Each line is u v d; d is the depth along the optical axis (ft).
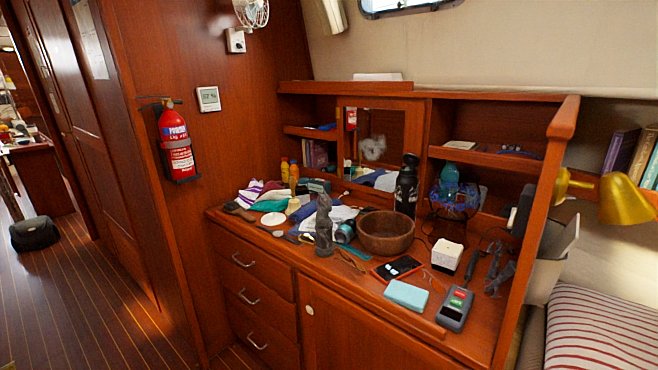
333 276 2.602
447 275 2.648
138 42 3.091
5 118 15.477
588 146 3.188
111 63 3.211
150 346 5.033
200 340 4.396
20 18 6.085
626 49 2.023
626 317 2.487
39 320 5.667
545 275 2.260
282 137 4.940
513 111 3.406
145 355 4.874
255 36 4.140
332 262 2.886
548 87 2.496
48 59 5.421
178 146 3.322
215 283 4.519
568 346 2.307
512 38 2.553
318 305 2.901
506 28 2.557
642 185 2.468
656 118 2.693
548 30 2.337
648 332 2.325
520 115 3.373
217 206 4.198
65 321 5.620
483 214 3.161
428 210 3.583
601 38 2.115
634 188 1.480
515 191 3.649
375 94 3.503
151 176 3.371
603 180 1.552
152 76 3.259
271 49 4.394
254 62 4.217
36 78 6.822
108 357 4.864
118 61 2.905
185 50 3.466
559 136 1.264
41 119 20.301
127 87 3.009
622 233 3.077
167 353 4.895
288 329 3.438
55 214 9.832
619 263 3.150
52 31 4.584
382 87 3.425
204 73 3.697
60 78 5.285
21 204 11.032
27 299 6.223
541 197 1.399
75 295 6.286
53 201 9.721
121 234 5.934
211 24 3.634
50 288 6.526
